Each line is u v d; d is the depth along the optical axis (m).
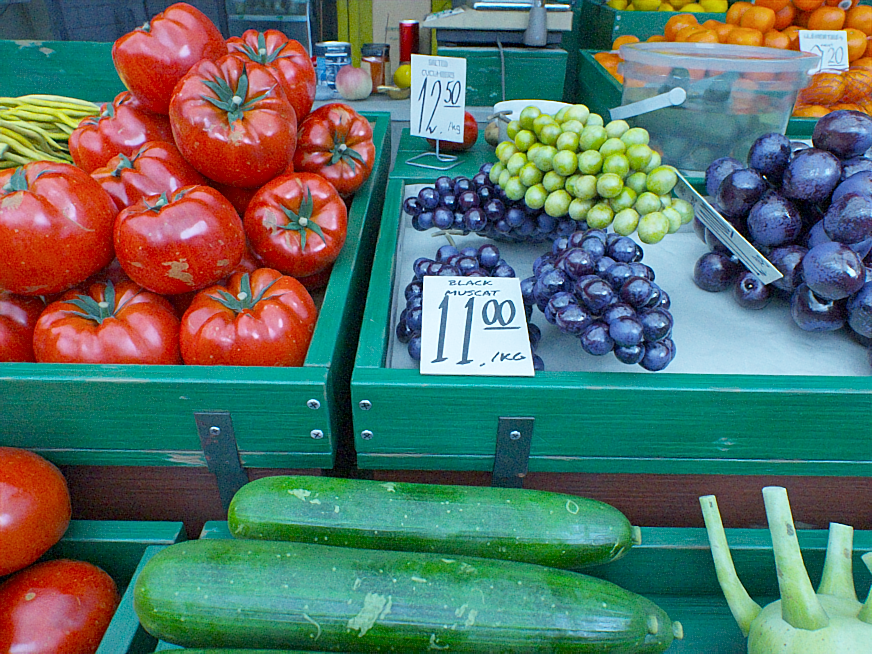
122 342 0.394
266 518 0.319
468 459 0.404
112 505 0.438
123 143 0.513
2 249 0.379
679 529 0.407
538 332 0.489
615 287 0.400
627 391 0.370
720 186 0.563
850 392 0.371
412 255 0.642
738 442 0.394
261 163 0.466
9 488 0.346
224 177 0.473
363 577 0.255
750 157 0.554
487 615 0.250
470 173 0.680
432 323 0.408
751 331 0.532
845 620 0.329
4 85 1.360
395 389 0.370
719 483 0.426
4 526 0.337
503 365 0.380
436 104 0.749
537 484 0.427
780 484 0.426
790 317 0.553
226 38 3.745
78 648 0.341
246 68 0.468
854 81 1.028
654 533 0.404
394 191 0.635
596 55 1.401
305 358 0.393
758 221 0.524
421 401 0.375
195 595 0.248
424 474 0.422
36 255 0.387
